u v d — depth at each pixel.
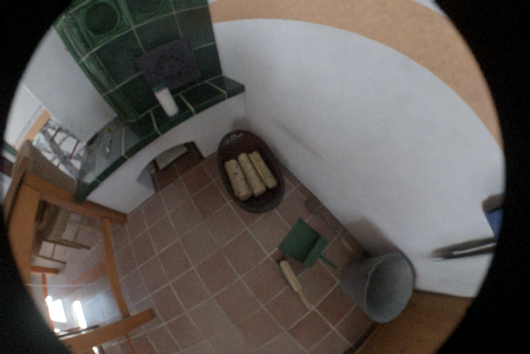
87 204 0.470
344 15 0.160
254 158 0.807
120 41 0.295
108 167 0.465
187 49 0.518
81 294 0.420
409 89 0.162
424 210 0.241
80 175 0.458
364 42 0.177
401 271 0.350
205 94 0.657
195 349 0.389
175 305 0.516
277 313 0.500
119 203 0.666
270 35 0.352
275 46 0.375
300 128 0.569
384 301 0.341
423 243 0.263
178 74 0.596
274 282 0.581
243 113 0.895
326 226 0.699
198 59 0.617
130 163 0.580
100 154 0.515
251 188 0.752
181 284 0.578
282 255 0.645
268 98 0.612
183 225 0.743
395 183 0.313
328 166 0.559
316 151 0.571
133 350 0.247
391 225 0.386
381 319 0.256
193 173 0.917
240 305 0.529
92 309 0.387
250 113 0.851
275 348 0.399
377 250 0.516
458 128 0.097
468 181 0.100
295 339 0.417
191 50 0.534
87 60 0.245
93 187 0.446
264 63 0.474
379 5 0.090
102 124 0.663
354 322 0.413
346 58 0.240
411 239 0.312
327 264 0.599
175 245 0.685
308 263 0.570
